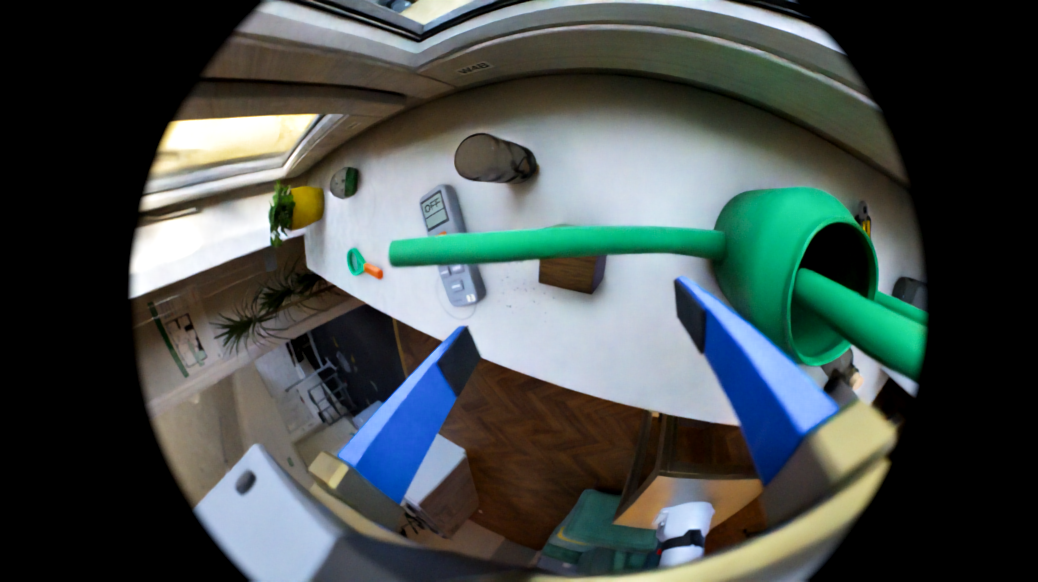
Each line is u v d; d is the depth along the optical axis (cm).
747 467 32.6
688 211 19.3
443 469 192.2
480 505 293.8
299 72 6.6
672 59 9.2
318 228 54.9
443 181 29.9
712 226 18.6
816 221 5.5
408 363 205.2
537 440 164.4
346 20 5.2
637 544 87.6
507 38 10.5
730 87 9.1
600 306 26.5
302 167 39.7
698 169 17.3
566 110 20.7
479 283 31.1
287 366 258.9
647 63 11.0
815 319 9.8
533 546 321.4
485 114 24.3
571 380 31.1
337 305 128.3
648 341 25.2
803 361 7.1
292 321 98.0
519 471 193.1
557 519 212.6
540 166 24.2
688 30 5.6
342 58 7.8
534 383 146.0
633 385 27.5
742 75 6.8
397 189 34.1
